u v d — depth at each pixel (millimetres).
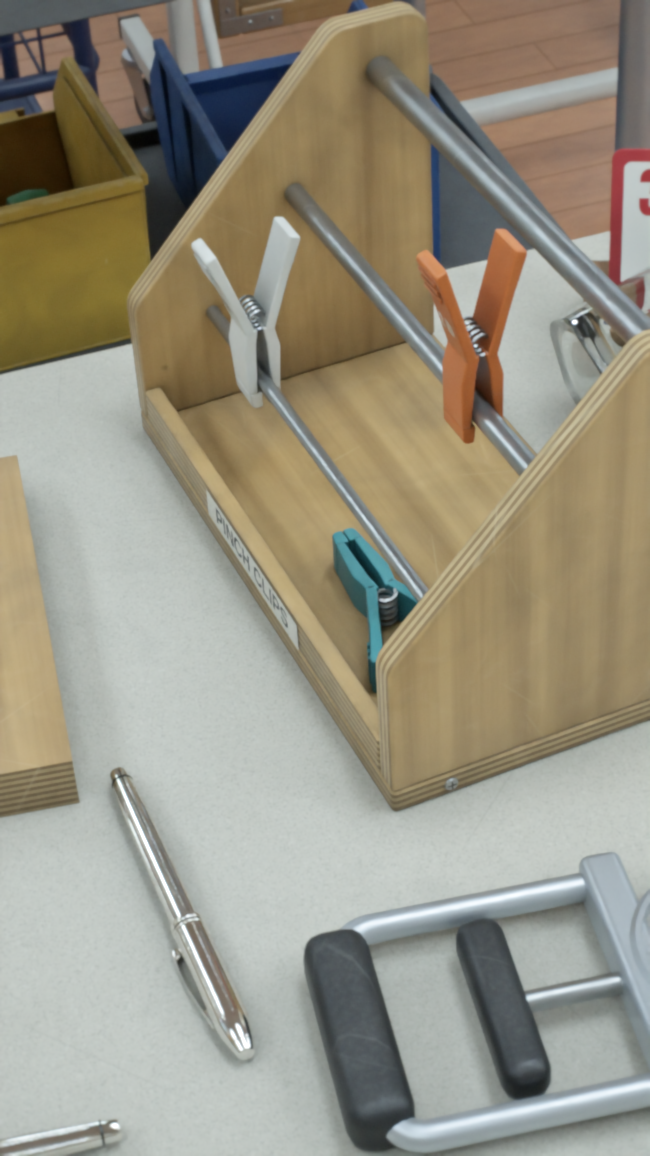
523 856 868
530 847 872
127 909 858
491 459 1034
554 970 826
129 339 1578
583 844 872
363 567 969
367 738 889
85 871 874
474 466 1031
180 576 1002
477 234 1656
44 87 2140
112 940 847
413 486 1022
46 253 1511
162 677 953
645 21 1344
